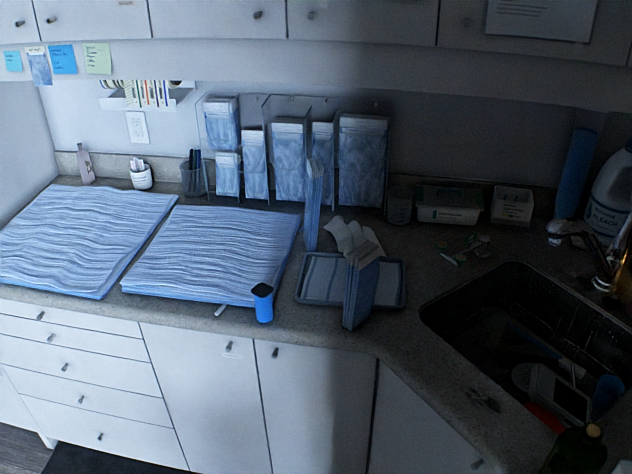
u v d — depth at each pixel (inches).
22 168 64.33
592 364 52.08
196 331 50.75
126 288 51.30
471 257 56.23
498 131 58.76
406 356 45.12
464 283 53.22
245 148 62.48
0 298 54.09
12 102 60.68
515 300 58.71
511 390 51.68
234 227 59.33
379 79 45.17
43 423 70.06
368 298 46.98
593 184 57.15
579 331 52.36
